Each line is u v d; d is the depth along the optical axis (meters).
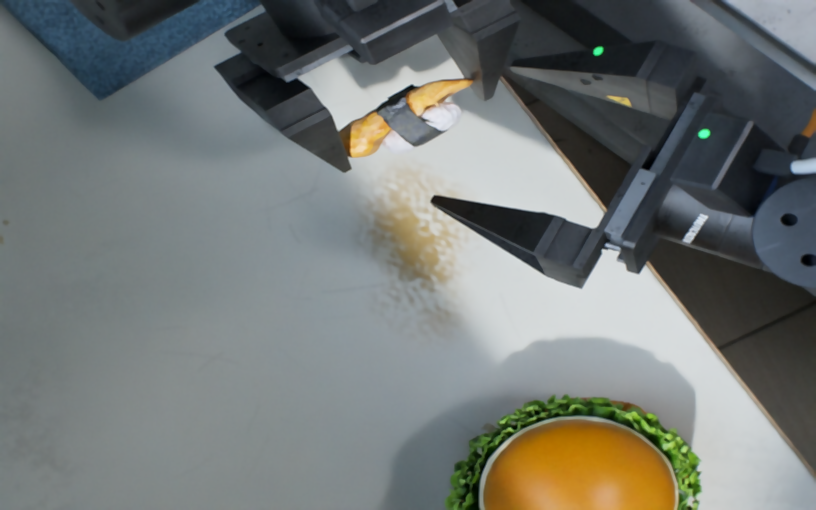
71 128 1.113
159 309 1.101
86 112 1.114
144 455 1.089
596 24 1.593
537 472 1.011
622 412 1.046
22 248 1.102
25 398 1.091
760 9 1.171
